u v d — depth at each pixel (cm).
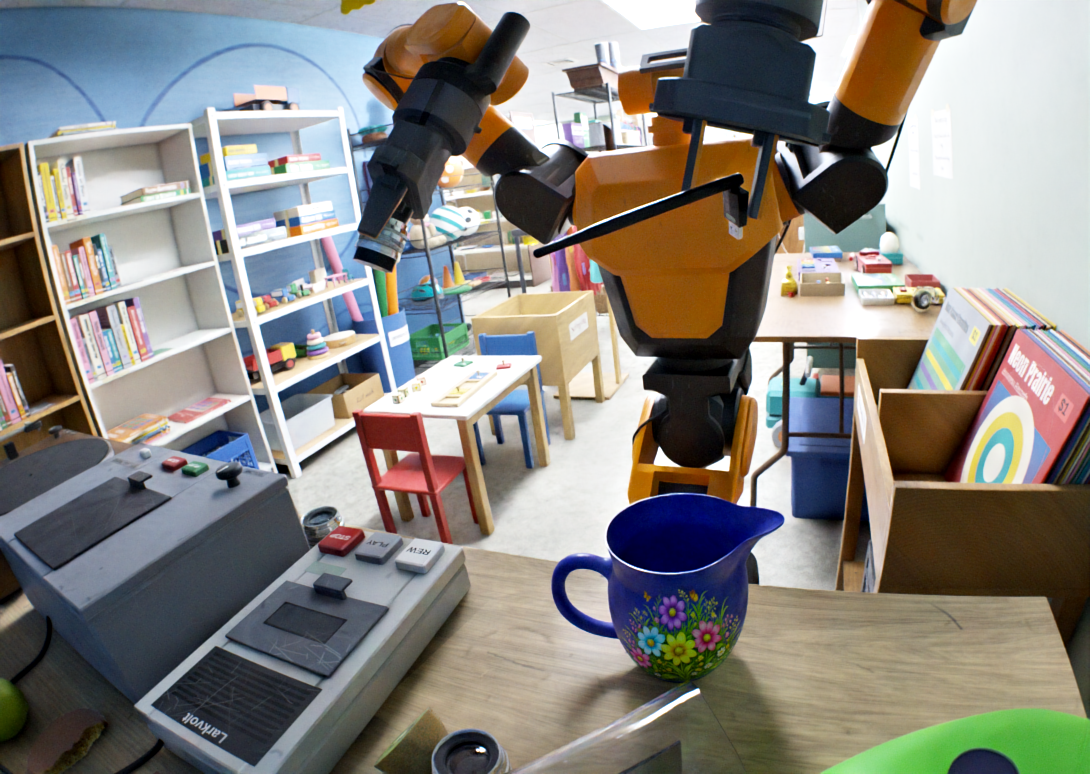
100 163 203.2
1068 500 61.3
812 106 34.2
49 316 169.2
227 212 231.4
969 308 101.2
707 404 84.0
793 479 191.0
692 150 37.9
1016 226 101.9
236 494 50.6
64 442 79.7
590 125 409.8
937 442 98.0
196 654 39.0
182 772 33.1
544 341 267.3
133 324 204.2
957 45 124.3
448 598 48.8
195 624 43.6
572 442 279.0
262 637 40.5
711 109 35.7
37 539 43.3
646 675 40.9
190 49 236.8
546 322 263.4
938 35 48.1
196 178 225.9
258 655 39.1
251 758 29.8
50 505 51.1
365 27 338.3
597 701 39.1
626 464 251.6
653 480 85.5
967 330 99.3
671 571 45.4
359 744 36.6
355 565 49.9
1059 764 13.4
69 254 176.1
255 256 291.7
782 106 34.6
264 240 260.4
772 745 33.0
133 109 214.5
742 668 40.0
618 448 267.0
